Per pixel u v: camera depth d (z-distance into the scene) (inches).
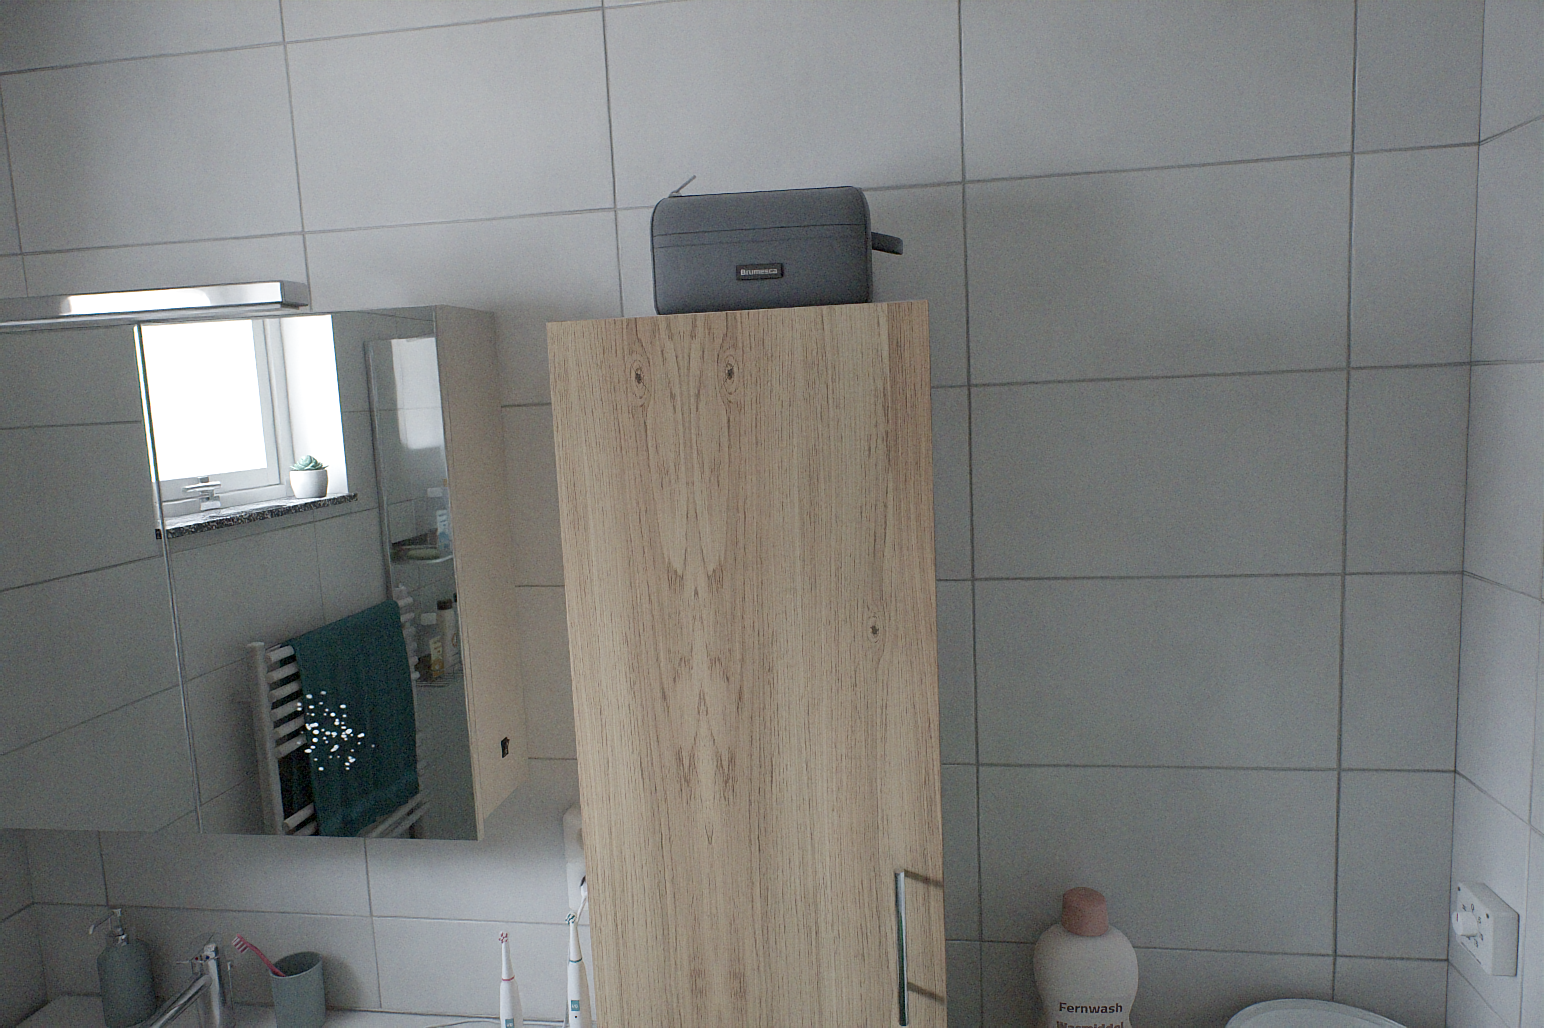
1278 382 48.33
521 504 55.03
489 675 52.24
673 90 50.95
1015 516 51.04
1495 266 44.73
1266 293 47.93
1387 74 45.96
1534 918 43.08
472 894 58.54
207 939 58.04
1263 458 48.87
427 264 54.12
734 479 40.86
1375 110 46.22
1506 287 43.92
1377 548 48.60
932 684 40.68
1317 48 46.27
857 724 41.38
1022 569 51.32
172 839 61.21
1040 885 53.28
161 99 55.26
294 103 54.10
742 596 41.43
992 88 48.62
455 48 52.38
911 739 41.11
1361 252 47.06
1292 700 50.14
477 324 51.90
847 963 42.78
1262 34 46.54
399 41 52.79
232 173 55.17
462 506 49.74
